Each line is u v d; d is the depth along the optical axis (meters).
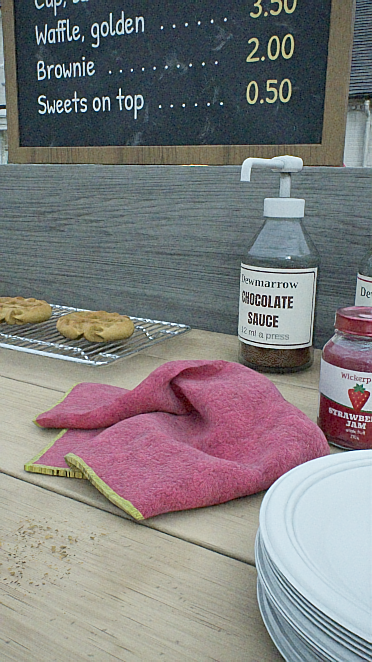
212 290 0.837
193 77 0.798
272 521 0.279
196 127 0.810
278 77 0.740
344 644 0.220
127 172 0.873
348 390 0.465
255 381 0.475
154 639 0.280
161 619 0.292
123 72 0.852
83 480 0.425
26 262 1.012
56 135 0.936
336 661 0.220
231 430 0.444
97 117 0.890
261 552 0.282
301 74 0.725
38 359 0.700
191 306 0.860
